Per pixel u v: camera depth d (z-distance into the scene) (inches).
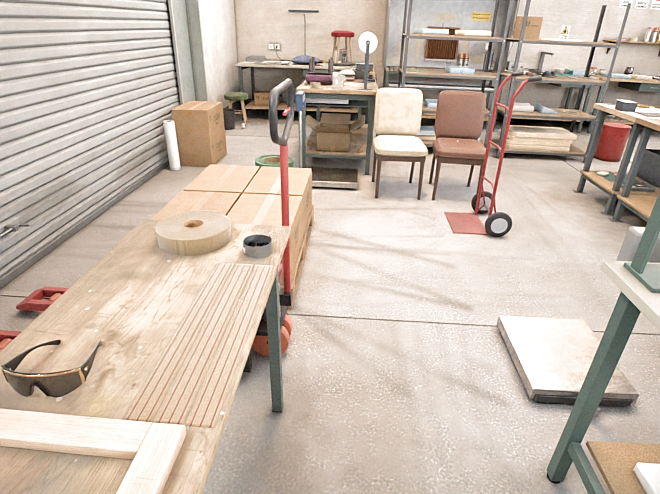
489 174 182.35
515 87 256.24
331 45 278.30
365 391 72.01
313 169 171.09
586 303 97.05
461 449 62.34
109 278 43.27
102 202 135.88
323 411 68.01
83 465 24.89
